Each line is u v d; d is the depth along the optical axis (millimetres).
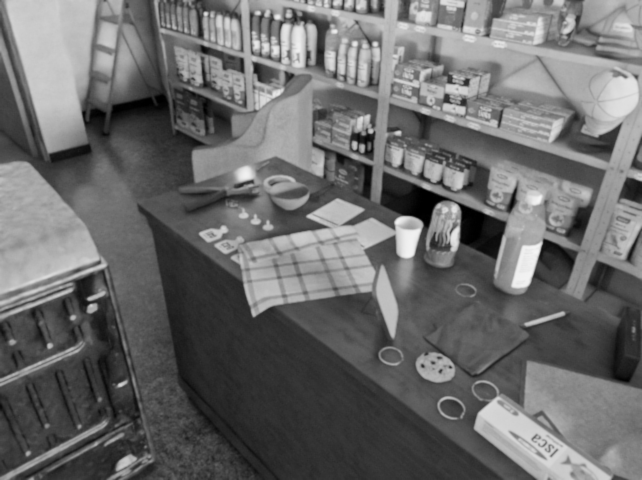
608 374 1024
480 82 2356
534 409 944
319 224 1493
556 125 2127
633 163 1979
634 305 2492
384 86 2633
